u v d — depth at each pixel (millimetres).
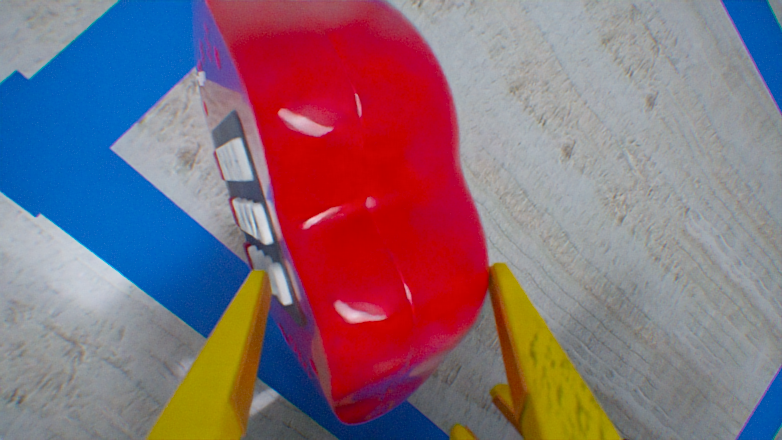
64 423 241
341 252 148
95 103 235
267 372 275
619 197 361
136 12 238
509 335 144
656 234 378
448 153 163
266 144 136
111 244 242
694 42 376
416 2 291
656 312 384
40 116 227
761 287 429
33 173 228
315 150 138
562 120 337
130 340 249
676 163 380
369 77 138
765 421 445
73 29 229
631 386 381
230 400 128
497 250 325
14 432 234
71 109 231
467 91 308
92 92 234
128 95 239
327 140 137
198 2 185
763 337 435
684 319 396
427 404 315
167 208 250
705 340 408
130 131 241
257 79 133
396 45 144
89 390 244
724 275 410
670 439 401
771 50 409
